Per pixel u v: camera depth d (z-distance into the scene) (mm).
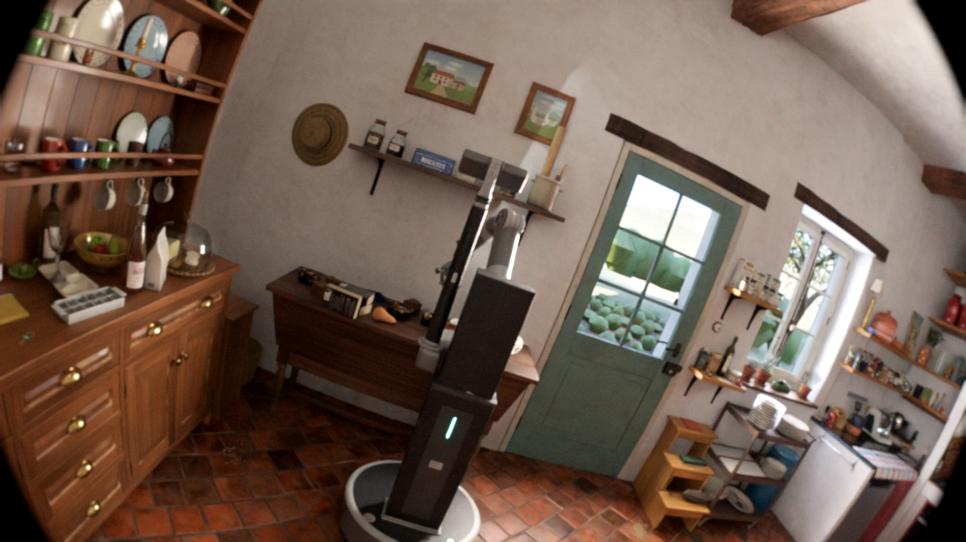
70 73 889
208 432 1908
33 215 933
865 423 2968
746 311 2701
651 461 2806
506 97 2426
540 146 2484
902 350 2767
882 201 2552
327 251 2585
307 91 2392
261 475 1815
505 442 2855
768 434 2422
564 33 2349
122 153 1136
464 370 1465
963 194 2135
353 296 2034
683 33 2339
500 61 2383
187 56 1499
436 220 2560
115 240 1225
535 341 2711
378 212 2545
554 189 2360
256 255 2582
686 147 2487
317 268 2604
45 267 970
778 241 2608
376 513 1585
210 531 1352
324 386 2757
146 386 1281
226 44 1586
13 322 690
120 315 1033
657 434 2868
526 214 2560
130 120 1312
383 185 2515
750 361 2911
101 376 986
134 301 1144
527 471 2732
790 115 2435
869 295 2775
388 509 1566
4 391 552
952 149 1931
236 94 2096
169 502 1363
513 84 2411
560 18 2329
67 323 841
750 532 2533
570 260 2616
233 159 2366
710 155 2497
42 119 842
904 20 1258
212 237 2435
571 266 2623
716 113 2443
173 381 1491
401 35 2340
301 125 2413
